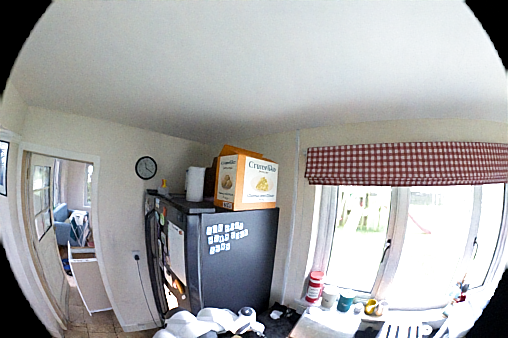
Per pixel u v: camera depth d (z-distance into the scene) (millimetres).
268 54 461
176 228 686
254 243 943
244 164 914
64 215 1794
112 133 1056
